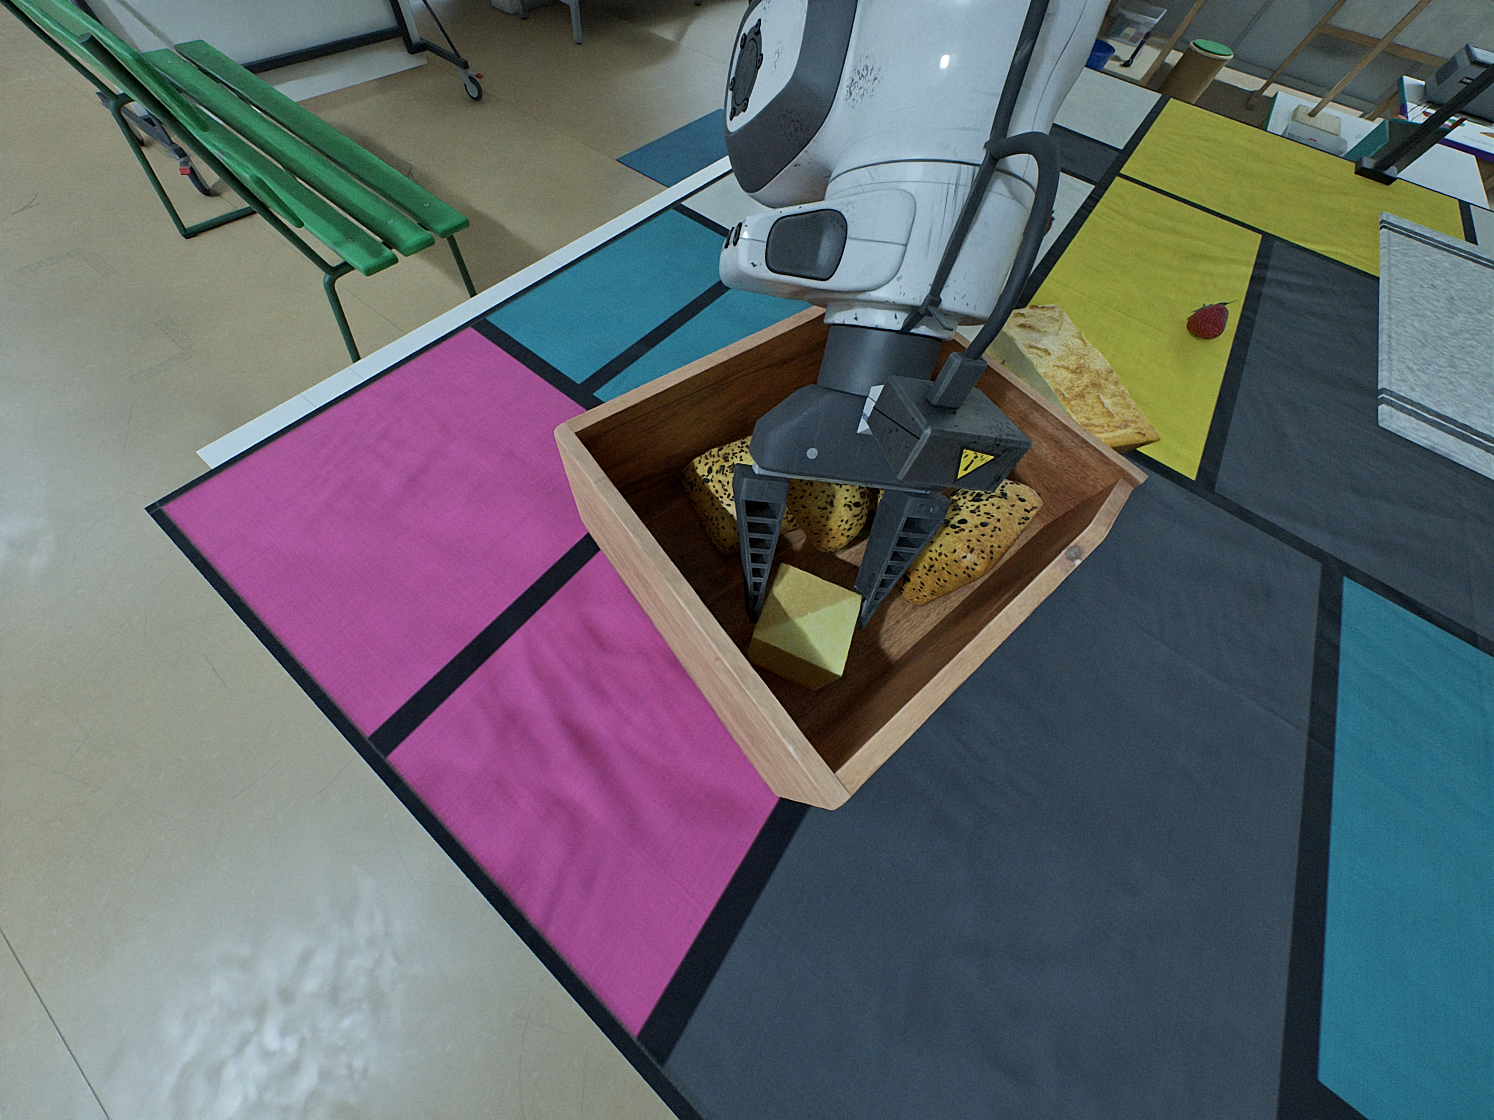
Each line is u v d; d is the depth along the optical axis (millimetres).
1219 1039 256
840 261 179
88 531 1199
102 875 889
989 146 154
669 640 313
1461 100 749
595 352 462
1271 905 288
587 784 287
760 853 278
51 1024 794
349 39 2156
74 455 1296
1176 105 926
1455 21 2865
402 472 379
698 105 2662
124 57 723
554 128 2393
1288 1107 245
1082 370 440
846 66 183
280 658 305
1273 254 675
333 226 1186
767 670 321
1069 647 357
